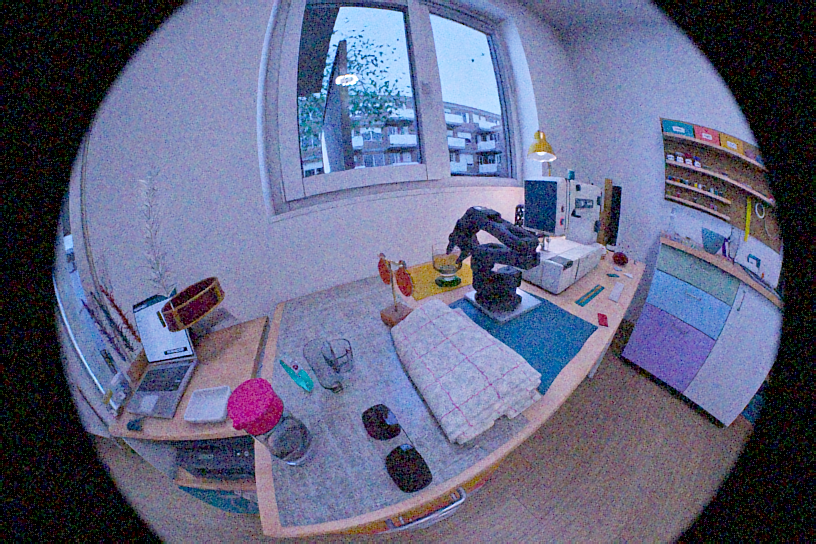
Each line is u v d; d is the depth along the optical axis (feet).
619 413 2.090
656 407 1.713
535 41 1.951
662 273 2.001
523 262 1.087
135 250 0.790
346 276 2.246
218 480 0.778
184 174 0.985
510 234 1.110
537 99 2.529
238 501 0.824
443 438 0.697
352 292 2.004
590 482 1.317
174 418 0.554
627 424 1.821
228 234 1.482
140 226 0.778
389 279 1.436
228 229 1.467
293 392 0.921
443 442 0.680
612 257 2.083
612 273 1.822
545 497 1.420
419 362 0.983
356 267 2.266
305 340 1.348
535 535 0.940
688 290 1.495
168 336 0.972
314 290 2.123
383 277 1.513
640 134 2.133
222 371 1.102
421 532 1.306
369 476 0.550
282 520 0.299
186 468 0.566
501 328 1.310
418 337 1.113
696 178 1.196
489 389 0.757
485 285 1.486
